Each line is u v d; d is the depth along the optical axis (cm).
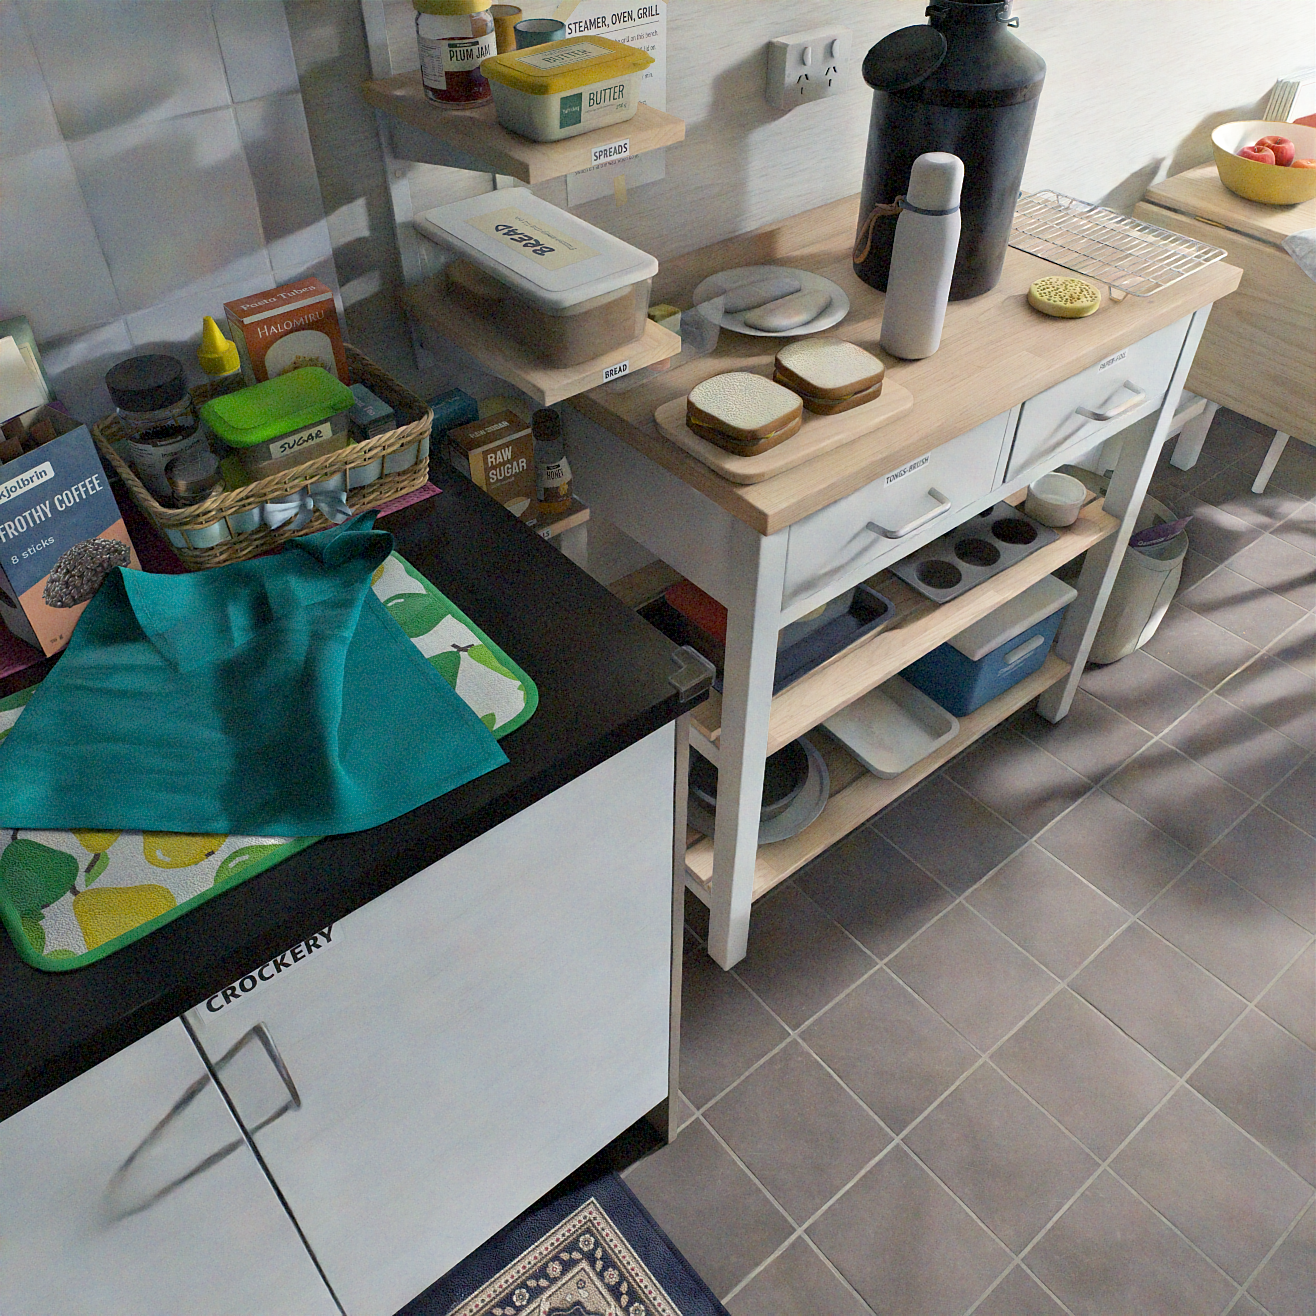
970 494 144.6
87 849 80.6
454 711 90.4
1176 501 268.1
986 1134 157.7
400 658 94.9
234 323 108.2
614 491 140.8
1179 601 241.4
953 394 131.7
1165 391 167.3
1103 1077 163.7
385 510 111.3
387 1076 99.8
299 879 79.4
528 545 107.4
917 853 192.9
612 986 119.0
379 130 113.8
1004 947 179.5
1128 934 181.3
